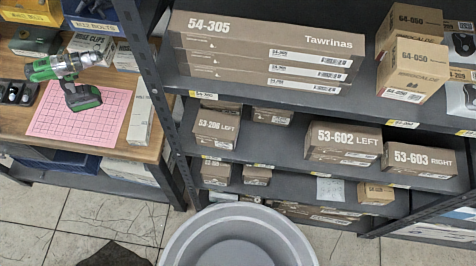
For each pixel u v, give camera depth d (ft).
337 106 2.278
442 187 3.320
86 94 3.429
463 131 2.247
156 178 4.350
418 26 2.157
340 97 2.308
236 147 3.465
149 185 5.754
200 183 4.596
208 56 2.121
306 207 4.986
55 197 6.209
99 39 3.710
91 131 3.504
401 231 5.427
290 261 4.499
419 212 4.052
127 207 6.157
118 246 5.881
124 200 6.209
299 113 3.642
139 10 2.914
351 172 3.372
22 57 3.895
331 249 5.905
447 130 2.271
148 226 6.022
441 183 3.338
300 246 3.868
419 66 2.025
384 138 3.535
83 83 3.759
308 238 5.979
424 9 2.221
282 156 3.432
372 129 3.171
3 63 3.856
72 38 3.711
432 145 3.510
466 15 2.644
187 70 2.291
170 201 5.494
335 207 4.487
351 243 5.952
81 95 3.415
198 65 2.223
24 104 3.542
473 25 2.596
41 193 6.235
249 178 4.364
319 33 1.969
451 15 2.642
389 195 4.228
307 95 2.310
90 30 2.775
